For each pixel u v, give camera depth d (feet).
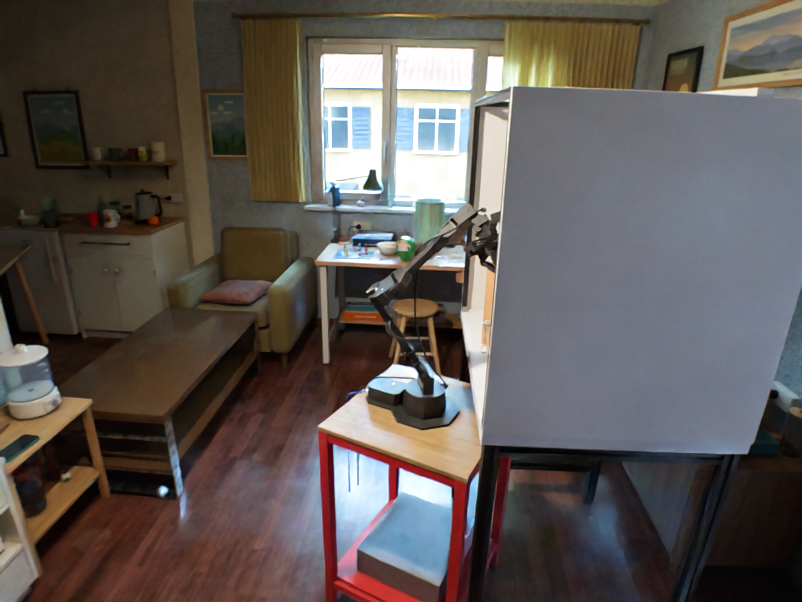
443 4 10.842
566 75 10.942
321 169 12.410
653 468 6.579
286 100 11.598
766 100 3.066
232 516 7.019
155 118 12.120
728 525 5.632
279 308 10.494
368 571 5.555
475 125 5.806
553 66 10.939
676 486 5.929
